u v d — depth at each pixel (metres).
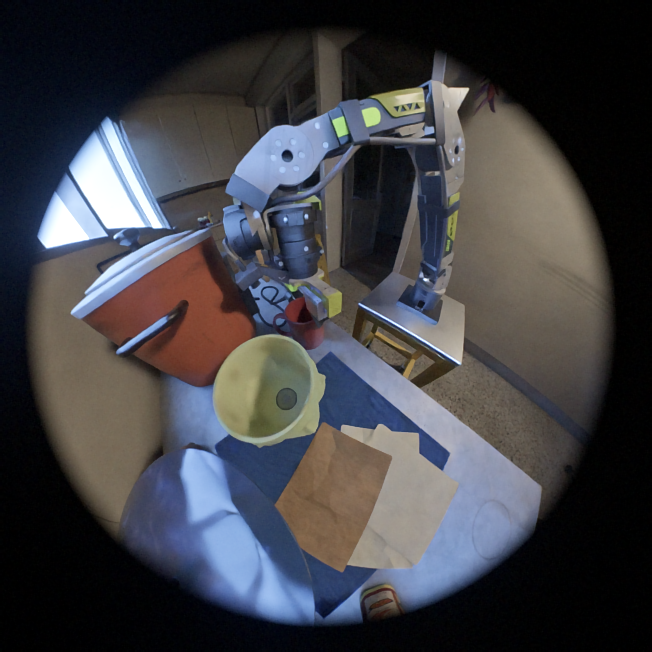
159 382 0.268
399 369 0.843
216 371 0.216
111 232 0.239
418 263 0.889
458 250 0.623
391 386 0.244
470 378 0.727
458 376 0.757
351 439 0.187
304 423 0.125
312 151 0.084
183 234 0.131
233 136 0.861
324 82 0.370
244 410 0.181
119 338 0.089
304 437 0.195
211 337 0.185
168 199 0.971
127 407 0.143
